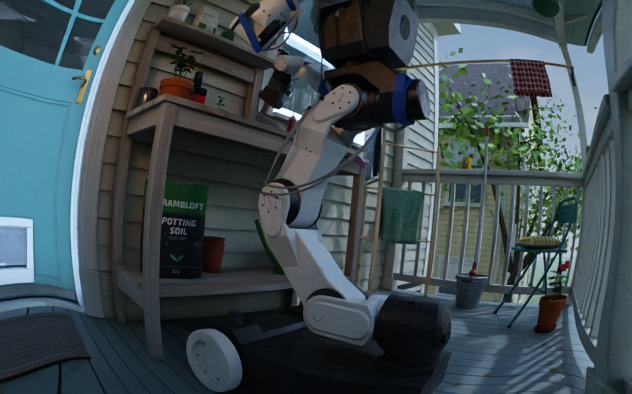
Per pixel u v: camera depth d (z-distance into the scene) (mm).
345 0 948
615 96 626
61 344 660
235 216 1785
